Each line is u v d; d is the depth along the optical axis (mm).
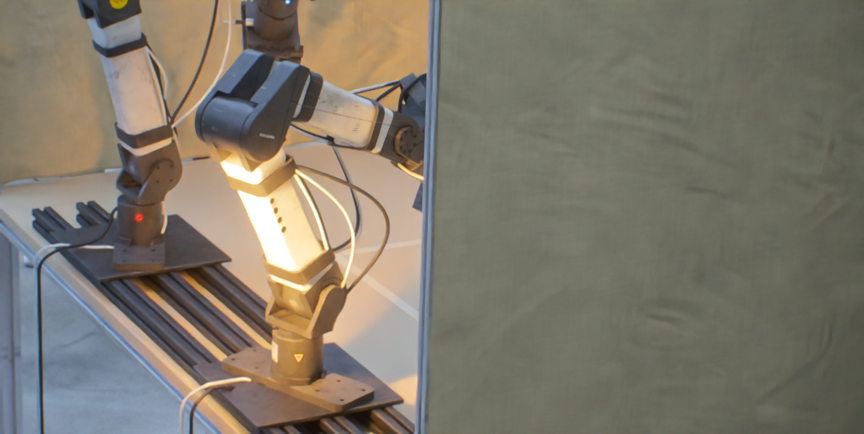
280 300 3115
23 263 6100
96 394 5396
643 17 2579
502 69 2520
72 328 5732
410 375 3264
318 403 3077
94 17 3445
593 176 2614
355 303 3490
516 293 2624
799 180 2743
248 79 2968
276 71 2942
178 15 3951
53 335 5690
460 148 2526
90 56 3910
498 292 2610
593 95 2583
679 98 2634
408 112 3176
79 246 3525
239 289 3455
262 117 2913
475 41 2494
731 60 2652
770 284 2770
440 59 2488
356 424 3118
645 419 2756
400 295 3523
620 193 2636
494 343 2629
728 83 2660
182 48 3974
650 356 2730
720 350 2771
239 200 3867
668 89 2622
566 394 2686
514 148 2562
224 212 3815
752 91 2679
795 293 2787
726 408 2799
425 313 2589
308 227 3050
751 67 2668
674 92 2628
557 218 2614
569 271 2639
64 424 5250
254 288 3530
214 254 3546
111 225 3642
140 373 5507
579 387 2690
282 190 3000
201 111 2953
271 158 2941
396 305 3487
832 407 2870
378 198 3896
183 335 3288
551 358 2666
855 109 2750
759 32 2658
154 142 3491
